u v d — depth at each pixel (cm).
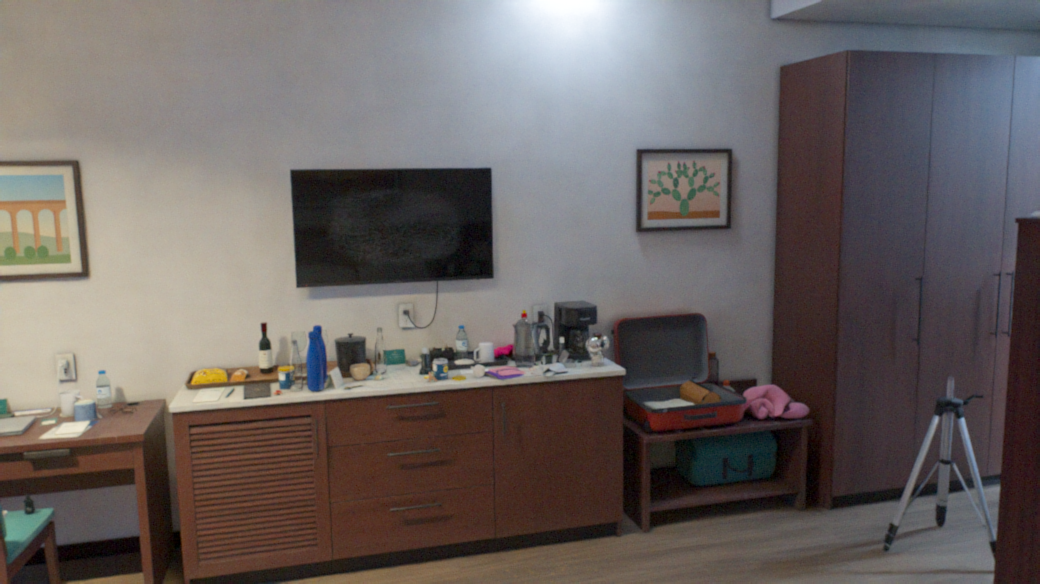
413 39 384.7
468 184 393.2
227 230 373.3
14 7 339.4
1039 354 285.5
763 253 450.3
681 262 437.5
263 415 333.9
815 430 423.5
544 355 405.4
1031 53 481.8
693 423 391.0
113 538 377.1
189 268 371.0
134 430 324.1
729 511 416.7
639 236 428.9
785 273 443.0
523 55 399.9
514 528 370.7
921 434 423.0
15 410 356.0
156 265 367.0
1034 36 480.8
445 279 396.1
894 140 395.6
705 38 424.6
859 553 368.1
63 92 348.2
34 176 348.3
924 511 413.1
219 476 332.9
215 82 363.9
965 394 427.5
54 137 349.5
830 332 407.1
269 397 333.9
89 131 352.8
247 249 376.7
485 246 399.4
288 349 387.5
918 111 397.1
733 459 419.3
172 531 378.1
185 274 370.8
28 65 343.4
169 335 372.3
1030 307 288.1
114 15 349.7
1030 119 415.9
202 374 356.5
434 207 390.1
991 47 473.6
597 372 370.4
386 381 358.0
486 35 393.7
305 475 342.1
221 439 331.4
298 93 373.9
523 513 370.9
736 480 422.7
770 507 421.0
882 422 415.3
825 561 360.9
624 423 407.1
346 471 346.3
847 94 386.1
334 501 346.5
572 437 372.7
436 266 394.1
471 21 390.9
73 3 345.0
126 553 378.4
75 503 370.7
